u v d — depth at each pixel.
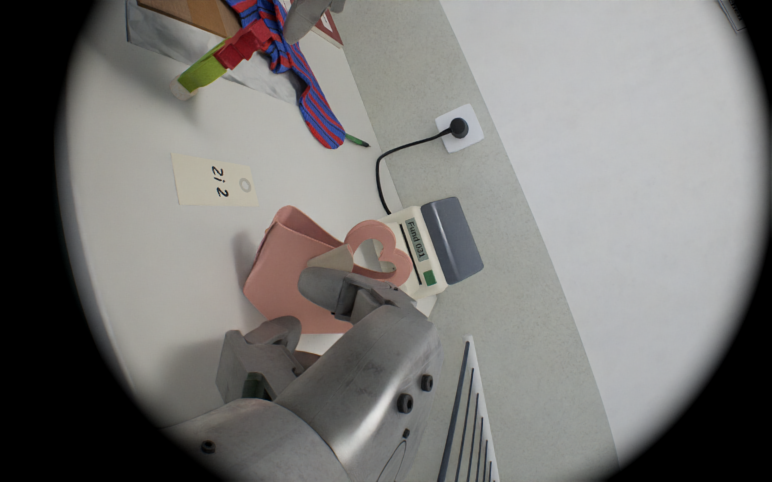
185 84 0.231
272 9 0.403
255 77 0.353
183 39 0.262
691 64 0.560
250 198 0.275
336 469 0.067
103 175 0.161
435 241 0.465
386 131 0.715
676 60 0.568
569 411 0.598
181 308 0.178
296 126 0.401
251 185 0.282
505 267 0.642
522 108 0.643
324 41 0.635
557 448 0.599
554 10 0.631
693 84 0.559
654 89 0.579
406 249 0.455
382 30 0.724
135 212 0.173
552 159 0.626
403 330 0.126
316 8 0.174
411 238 0.454
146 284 0.163
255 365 0.119
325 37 0.639
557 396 0.606
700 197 0.552
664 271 0.565
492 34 0.662
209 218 0.226
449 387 0.663
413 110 0.700
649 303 0.570
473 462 0.642
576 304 0.605
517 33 0.649
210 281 0.206
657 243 0.571
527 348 0.626
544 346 0.617
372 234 0.219
